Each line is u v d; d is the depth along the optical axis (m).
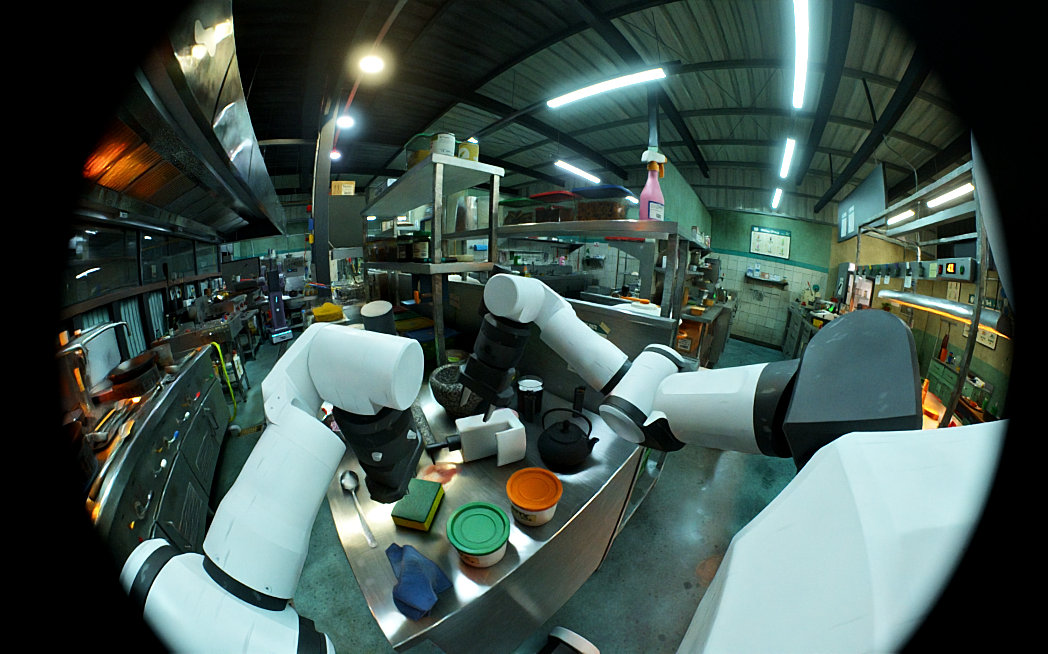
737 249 4.329
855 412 0.077
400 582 0.252
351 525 0.352
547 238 5.586
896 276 0.562
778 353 3.894
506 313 0.402
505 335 0.437
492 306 0.412
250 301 3.241
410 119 3.138
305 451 0.131
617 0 1.013
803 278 3.469
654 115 1.918
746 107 1.963
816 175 2.713
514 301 0.394
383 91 2.154
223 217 2.262
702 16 0.919
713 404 0.223
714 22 0.942
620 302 2.686
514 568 0.331
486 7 1.186
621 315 0.675
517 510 0.407
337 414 0.225
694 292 3.392
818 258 3.163
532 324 0.919
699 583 0.780
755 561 0.053
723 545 0.945
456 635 0.270
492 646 0.396
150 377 0.494
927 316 1.405
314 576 0.670
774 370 0.175
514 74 2.177
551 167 5.919
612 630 0.649
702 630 0.050
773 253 3.803
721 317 2.968
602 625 0.677
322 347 0.194
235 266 3.470
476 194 4.263
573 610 0.755
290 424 0.133
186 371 0.753
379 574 0.279
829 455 0.057
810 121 1.573
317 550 0.806
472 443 0.557
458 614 0.252
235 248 4.089
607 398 0.351
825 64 0.649
